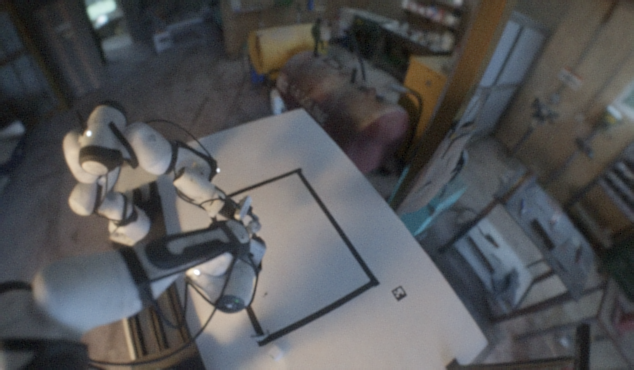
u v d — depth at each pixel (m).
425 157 1.115
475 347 0.723
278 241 1.018
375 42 4.313
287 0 3.732
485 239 1.749
